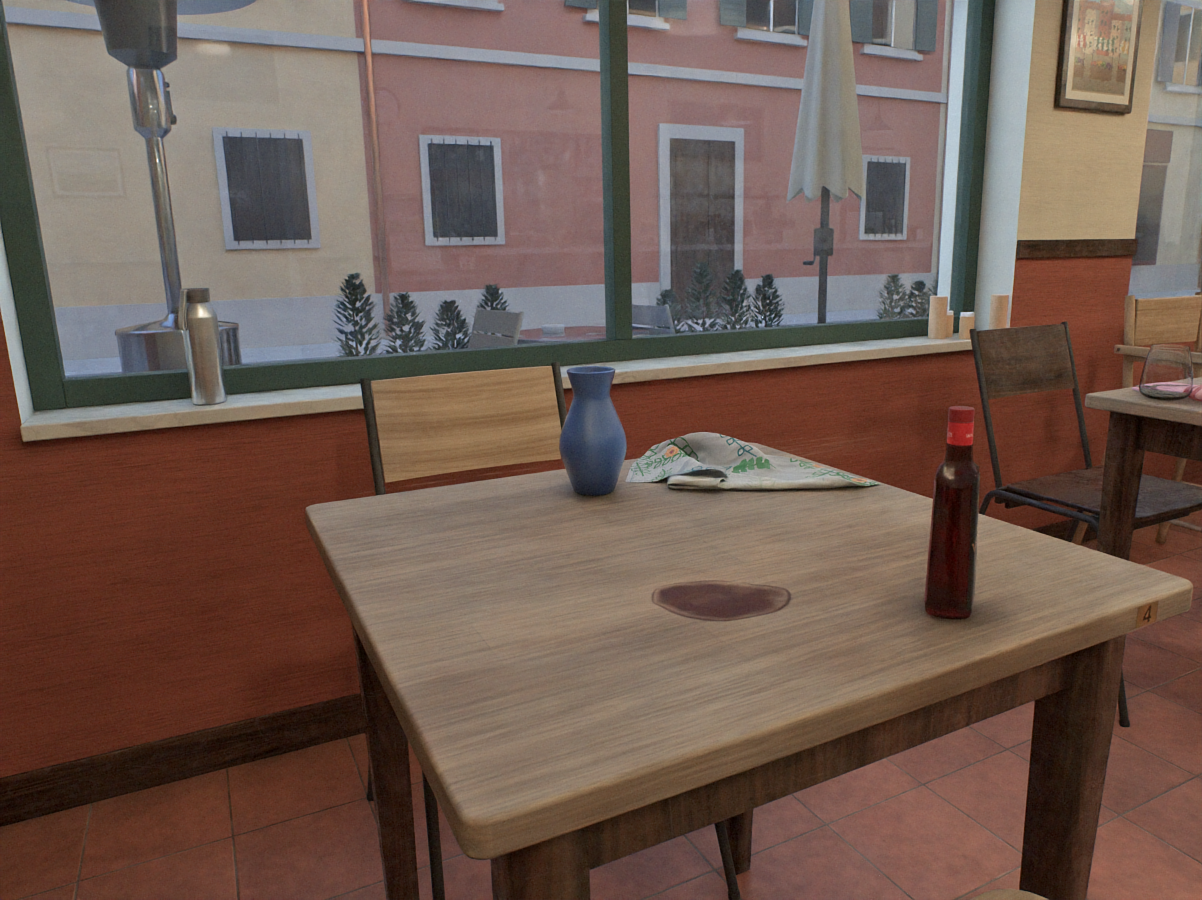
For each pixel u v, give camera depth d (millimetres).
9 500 1506
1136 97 2703
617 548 889
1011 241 2588
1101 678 790
